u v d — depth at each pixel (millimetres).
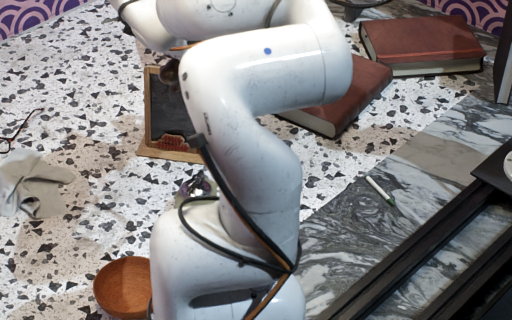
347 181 1691
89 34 2056
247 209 887
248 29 948
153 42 1176
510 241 1534
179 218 919
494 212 1637
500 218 1625
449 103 1887
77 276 1492
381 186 1683
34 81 1911
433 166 1731
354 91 1835
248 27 945
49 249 1538
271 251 912
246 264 926
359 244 1566
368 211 1630
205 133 847
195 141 847
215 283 932
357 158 1743
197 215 935
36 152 1717
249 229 888
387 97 1898
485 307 1476
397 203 1649
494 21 2081
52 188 1654
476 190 1630
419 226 1604
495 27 2087
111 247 1545
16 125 1795
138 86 1906
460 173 1717
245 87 849
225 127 833
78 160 1718
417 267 1510
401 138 1794
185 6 925
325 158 1740
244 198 879
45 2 2070
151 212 1614
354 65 1908
